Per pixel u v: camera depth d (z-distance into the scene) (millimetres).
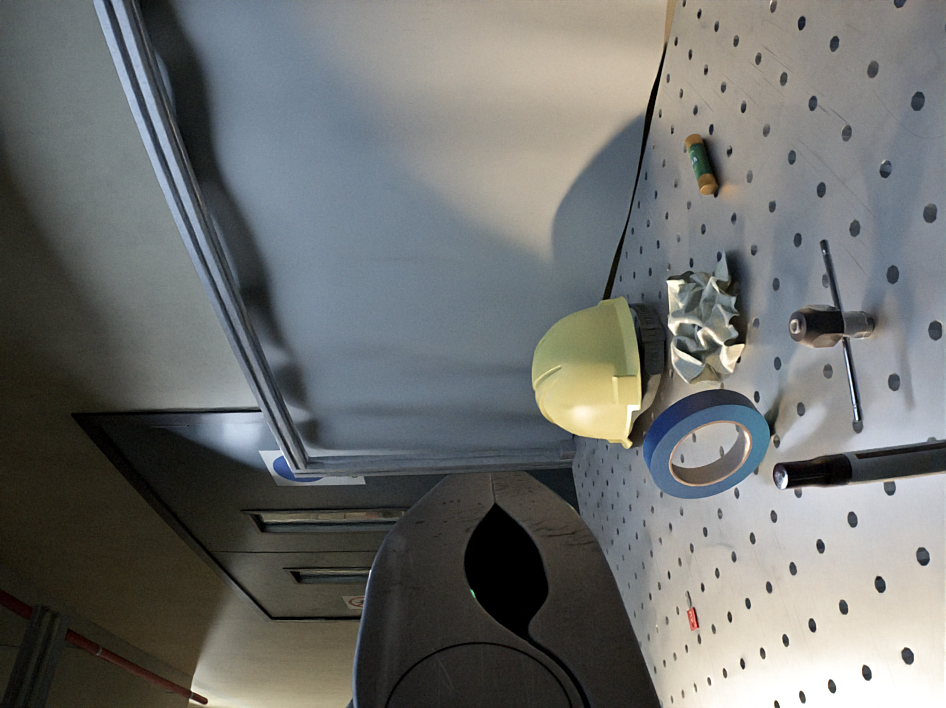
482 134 764
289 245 901
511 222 882
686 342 575
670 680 713
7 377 1196
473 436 1349
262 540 1922
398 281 980
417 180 804
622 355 736
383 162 777
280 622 2680
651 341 736
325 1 610
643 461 841
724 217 553
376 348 1094
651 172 757
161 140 670
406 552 139
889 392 328
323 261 935
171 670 3541
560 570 132
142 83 609
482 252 945
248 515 1763
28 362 1162
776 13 415
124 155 821
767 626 474
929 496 289
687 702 650
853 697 342
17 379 1204
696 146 575
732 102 513
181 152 712
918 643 286
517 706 98
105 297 1040
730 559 555
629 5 642
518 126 762
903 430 314
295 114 725
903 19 278
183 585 2260
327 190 811
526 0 631
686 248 655
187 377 1237
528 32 656
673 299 658
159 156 691
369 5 619
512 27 651
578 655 108
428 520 154
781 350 460
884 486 332
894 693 301
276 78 687
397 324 1047
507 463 1353
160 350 1165
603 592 124
